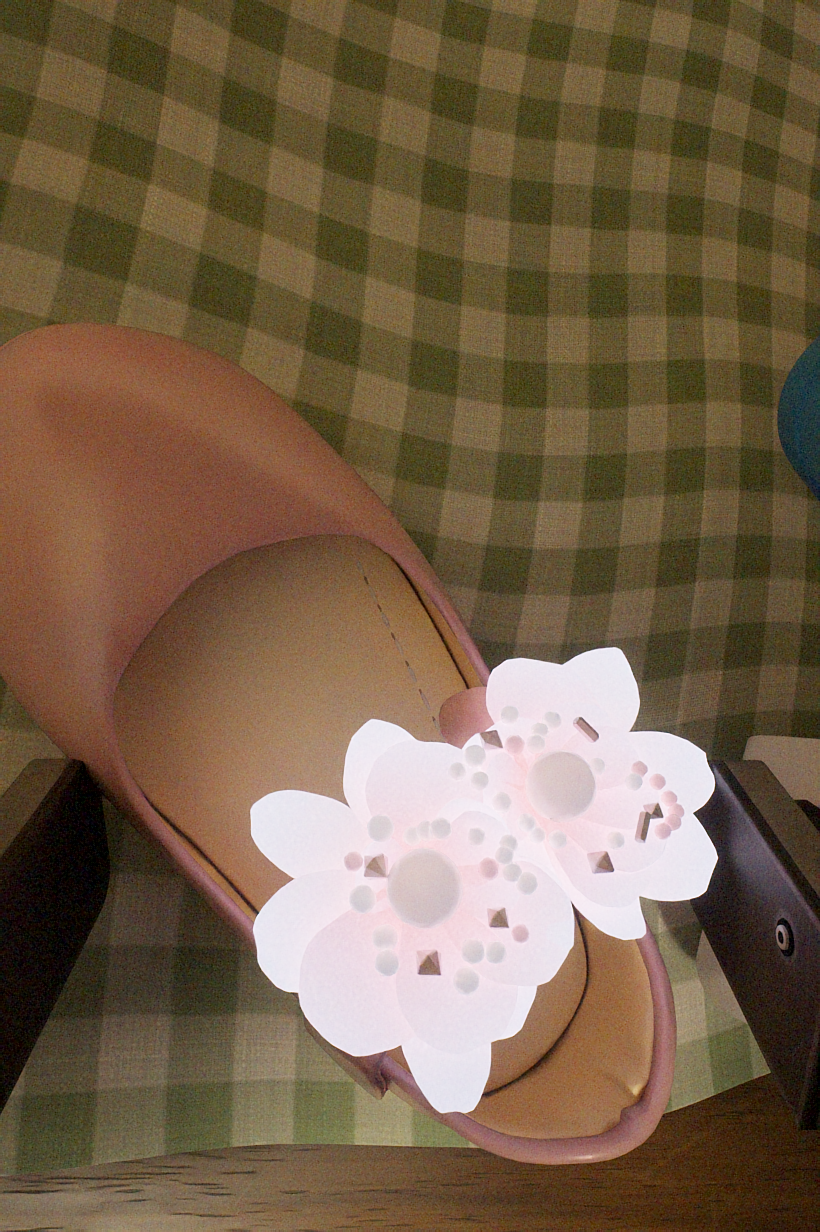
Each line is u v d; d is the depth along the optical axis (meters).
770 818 0.097
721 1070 0.155
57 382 0.104
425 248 0.163
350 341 0.152
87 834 0.109
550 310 0.171
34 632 0.103
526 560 0.159
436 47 0.171
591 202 0.178
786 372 0.190
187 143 0.149
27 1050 0.091
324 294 0.151
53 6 0.145
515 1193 0.141
